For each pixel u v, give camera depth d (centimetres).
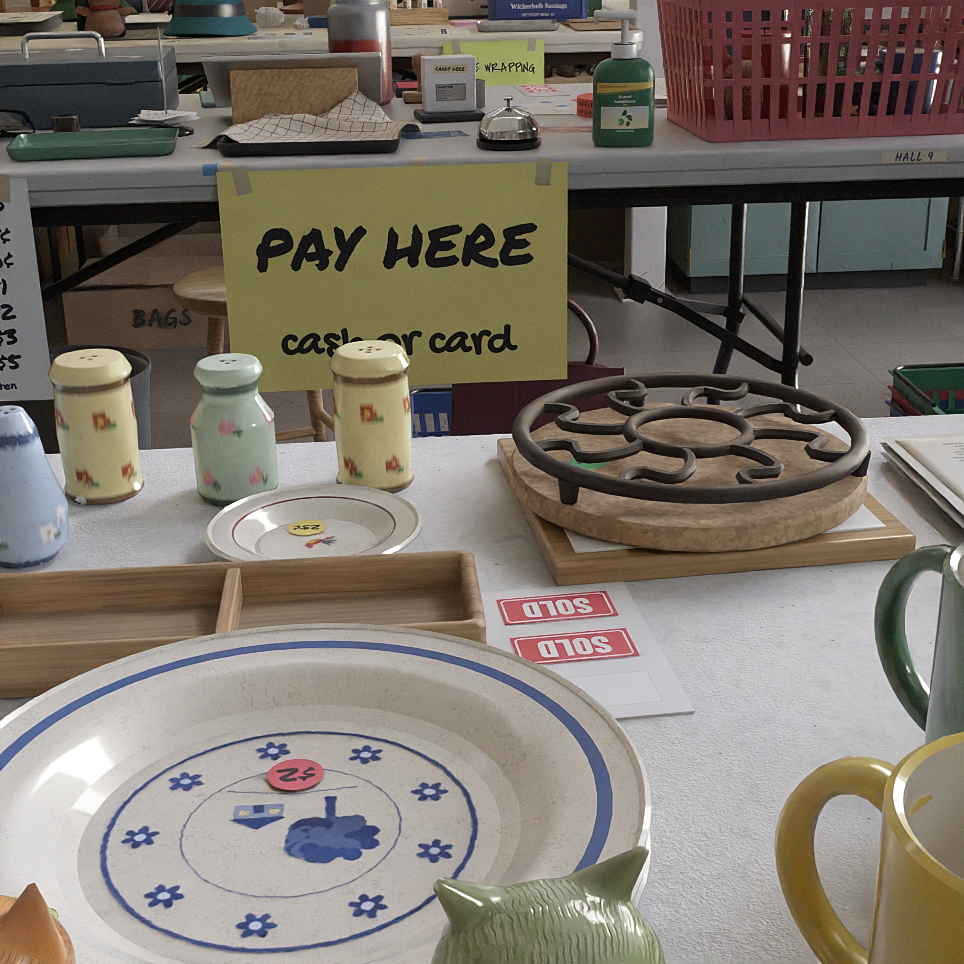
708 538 66.1
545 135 195.4
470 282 185.0
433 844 45.1
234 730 51.6
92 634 61.8
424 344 187.3
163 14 405.1
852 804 50.2
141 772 49.2
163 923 41.8
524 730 49.2
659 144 186.6
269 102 207.7
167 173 177.1
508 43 346.5
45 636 61.7
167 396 332.4
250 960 40.3
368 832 45.8
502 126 182.9
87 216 183.0
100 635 61.7
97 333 366.0
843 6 181.0
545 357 189.2
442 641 54.5
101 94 207.7
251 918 41.9
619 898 31.8
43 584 63.5
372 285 184.0
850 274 412.2
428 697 52.0
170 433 308.9
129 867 44.3
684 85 194.9
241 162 179.0
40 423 233.7
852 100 201.1
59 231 457.6
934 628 62.2
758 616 63.5
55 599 63.8
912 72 190.0
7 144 196.4
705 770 52.3
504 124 182.9
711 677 58.6
